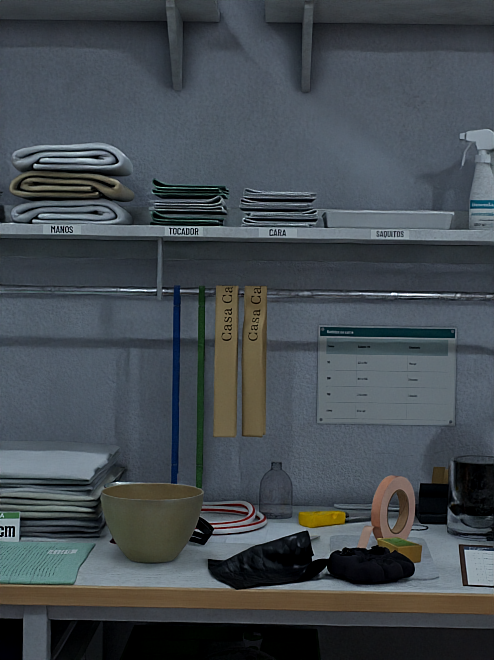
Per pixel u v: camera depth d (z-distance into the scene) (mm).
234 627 2708
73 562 2139
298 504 2764
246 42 2728
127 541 2139
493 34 2716
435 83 2723
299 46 2726
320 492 2762
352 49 2724
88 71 2738
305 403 2755
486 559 2220
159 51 2733
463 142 2726
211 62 2731
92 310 2757
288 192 2500
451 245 2678
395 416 2749
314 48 2725
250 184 2739
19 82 2742
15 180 2486
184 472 2767
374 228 2465
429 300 2741
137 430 2766
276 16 2661
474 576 2089
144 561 2157
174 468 2501
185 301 2752
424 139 2728
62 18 2716
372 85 2726
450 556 2256
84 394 2765
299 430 2758
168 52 2732
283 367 2753
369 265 2741
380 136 2729
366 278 2742
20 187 2494
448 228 2467
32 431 2771
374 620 2023
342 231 2440
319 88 2728
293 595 1986
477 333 2741
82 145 2484
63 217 2481
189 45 2731
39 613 2026
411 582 2055
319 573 2109
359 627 2772
